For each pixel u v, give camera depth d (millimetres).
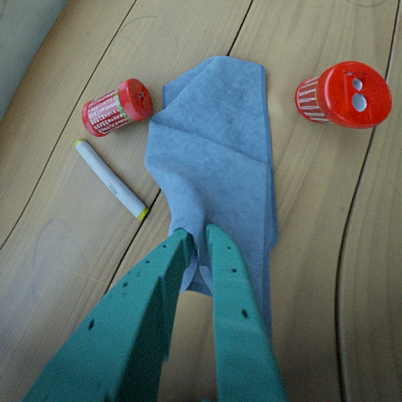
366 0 166
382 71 141
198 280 118
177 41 219
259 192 121
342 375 105
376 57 147
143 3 256
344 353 105
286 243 123
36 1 285
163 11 240
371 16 159
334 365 105
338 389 103
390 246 109
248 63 172
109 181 174
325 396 104
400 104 129
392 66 140
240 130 163
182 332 125
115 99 169
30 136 242
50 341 151
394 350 102
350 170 127
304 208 128
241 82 170
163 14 239
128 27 249
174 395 120
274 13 194
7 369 156
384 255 108
